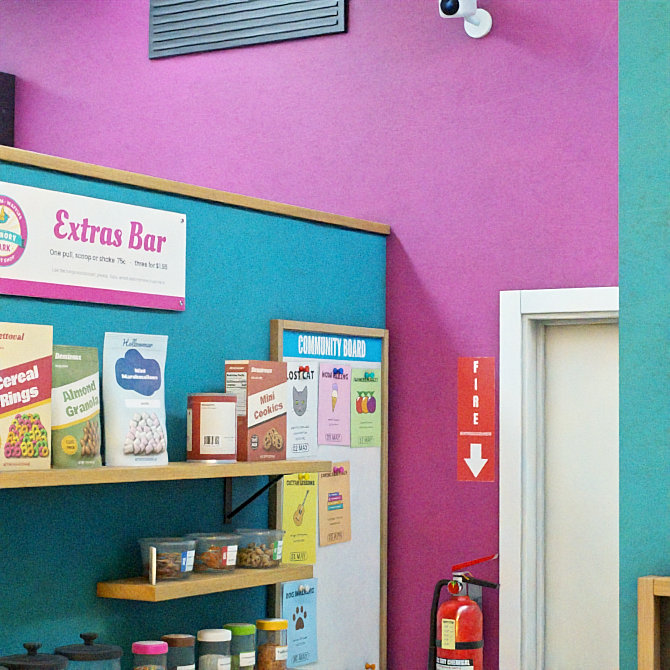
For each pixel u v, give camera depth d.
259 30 4.278
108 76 4.566
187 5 4.410
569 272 3.790
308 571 3.460
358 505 3.893
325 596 3.759
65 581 3.019
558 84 3.827
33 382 2.776
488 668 3.854
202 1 4.383
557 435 3.869
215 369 3.434
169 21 4.434
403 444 4.005
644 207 1.560
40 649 2.958
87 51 4.612
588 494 3.820
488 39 3.931
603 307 3.728
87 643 2.925
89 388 2.943
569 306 3.773
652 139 1.559
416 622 3.963
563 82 3.820
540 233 3.834
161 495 3.269
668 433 1.537
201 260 3.399
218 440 3.219
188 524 3.343
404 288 4.024
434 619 3.831
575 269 3.782
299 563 3.666
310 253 3.759
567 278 3.792
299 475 3.667
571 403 3.854
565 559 3.844
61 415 2.865
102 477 2.824
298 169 4.209
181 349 3.334
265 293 3.599
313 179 4.183
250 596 3.527
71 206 3.038
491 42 3.927
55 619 2.994
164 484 3.278
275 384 3.430
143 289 3.215
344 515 3.833
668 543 1.532
